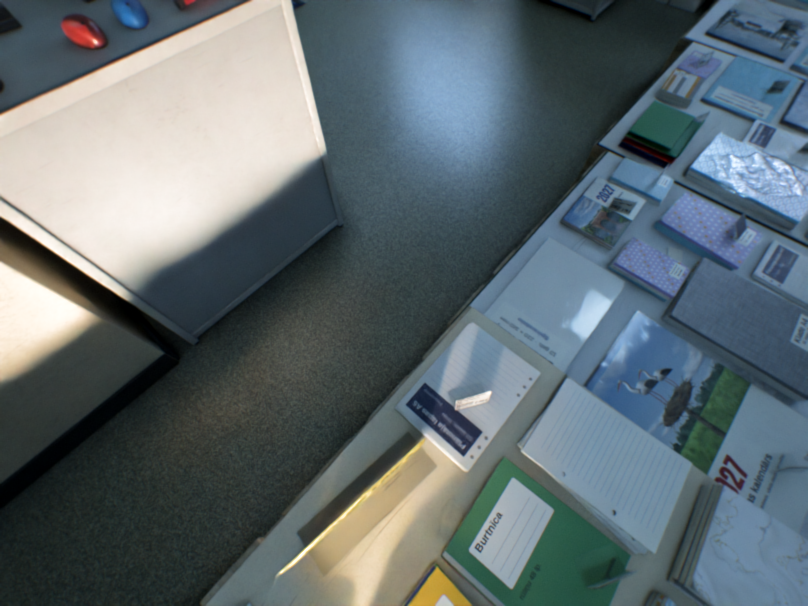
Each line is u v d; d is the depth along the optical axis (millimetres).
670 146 1001
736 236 884
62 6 745
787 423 700
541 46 2135
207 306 1190
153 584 942
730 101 1164
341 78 1985
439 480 529
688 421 702
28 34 694
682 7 2335
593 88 1943
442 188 1600
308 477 1060
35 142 632
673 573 473
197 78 766
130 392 1131
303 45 2140
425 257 1427
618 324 806
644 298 837
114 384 1078
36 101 600
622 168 1008
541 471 535
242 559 487
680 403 718
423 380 588
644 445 531
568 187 1603
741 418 704
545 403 581
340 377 1200
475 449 539
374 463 540
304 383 1191
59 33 696
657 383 737
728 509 477
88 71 634
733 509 477
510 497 507
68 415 1019
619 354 766
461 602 448
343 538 495
